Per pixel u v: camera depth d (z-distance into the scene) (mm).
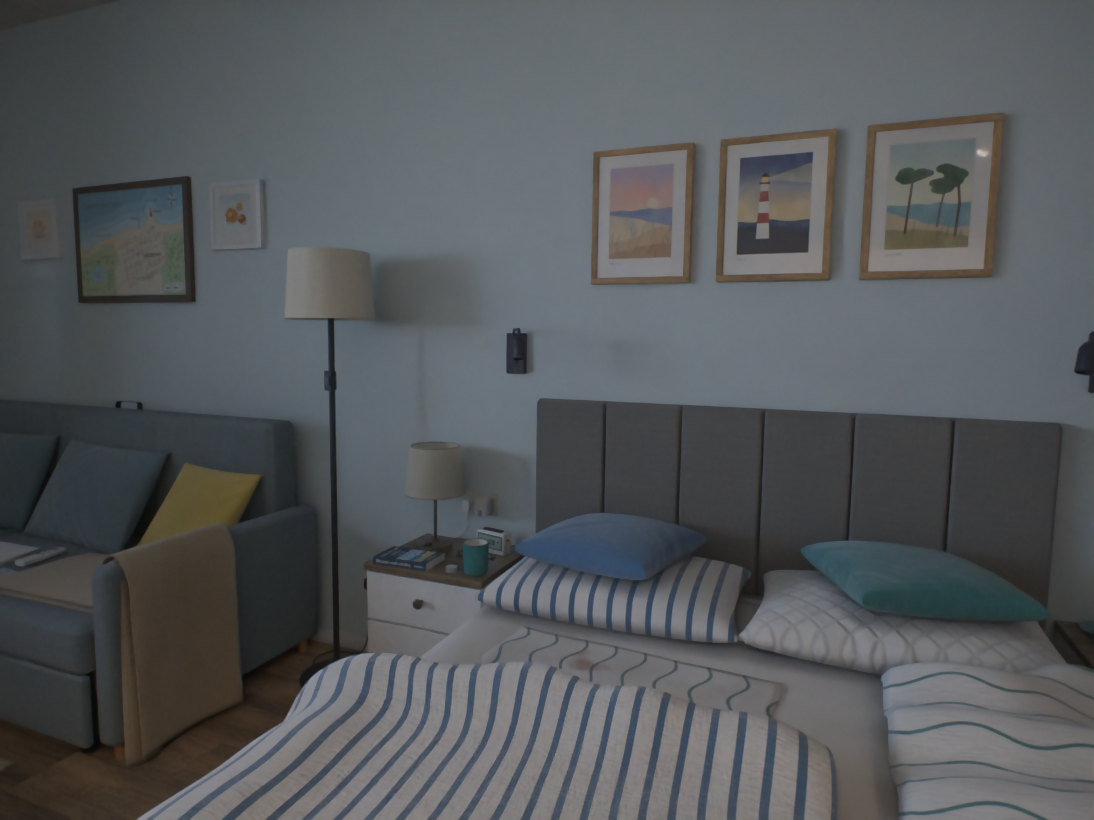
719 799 1004
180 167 2872
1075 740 1076
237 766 1042
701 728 1110
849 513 1969
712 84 2041
